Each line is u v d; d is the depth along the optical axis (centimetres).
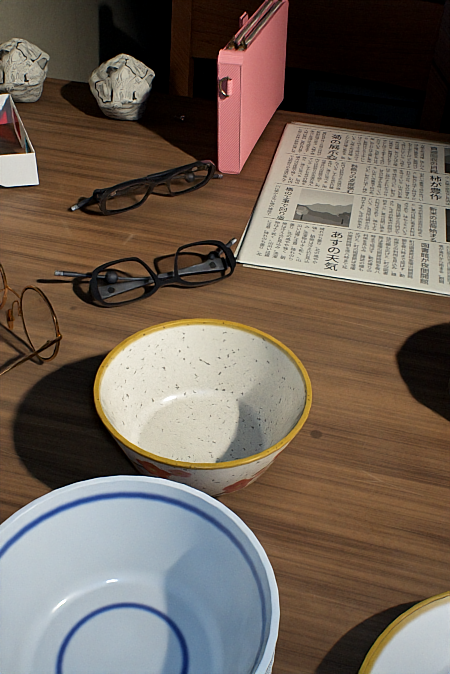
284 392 44.6
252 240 64.5
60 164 74.1
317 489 44.4
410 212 69.3
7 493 43.2
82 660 31.0
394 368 52.9
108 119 82.5
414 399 50.6
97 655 31.2
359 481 45.0
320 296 59.1
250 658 28.2
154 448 44.3
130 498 32.9
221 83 68.4
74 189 70.4
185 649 31.6
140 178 67.8
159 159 75.8
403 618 35.5
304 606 38.5
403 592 39.4
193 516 32.5
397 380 52.0
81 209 67.7
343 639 37.3
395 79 104.2
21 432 46.8
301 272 61.5
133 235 64.7
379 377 52.2
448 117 257.1
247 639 29.4
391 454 46.7
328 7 102.0
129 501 33.0
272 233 65.5
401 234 66.2
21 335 54.0
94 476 44.4
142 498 32.9
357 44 103.6
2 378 50.5
